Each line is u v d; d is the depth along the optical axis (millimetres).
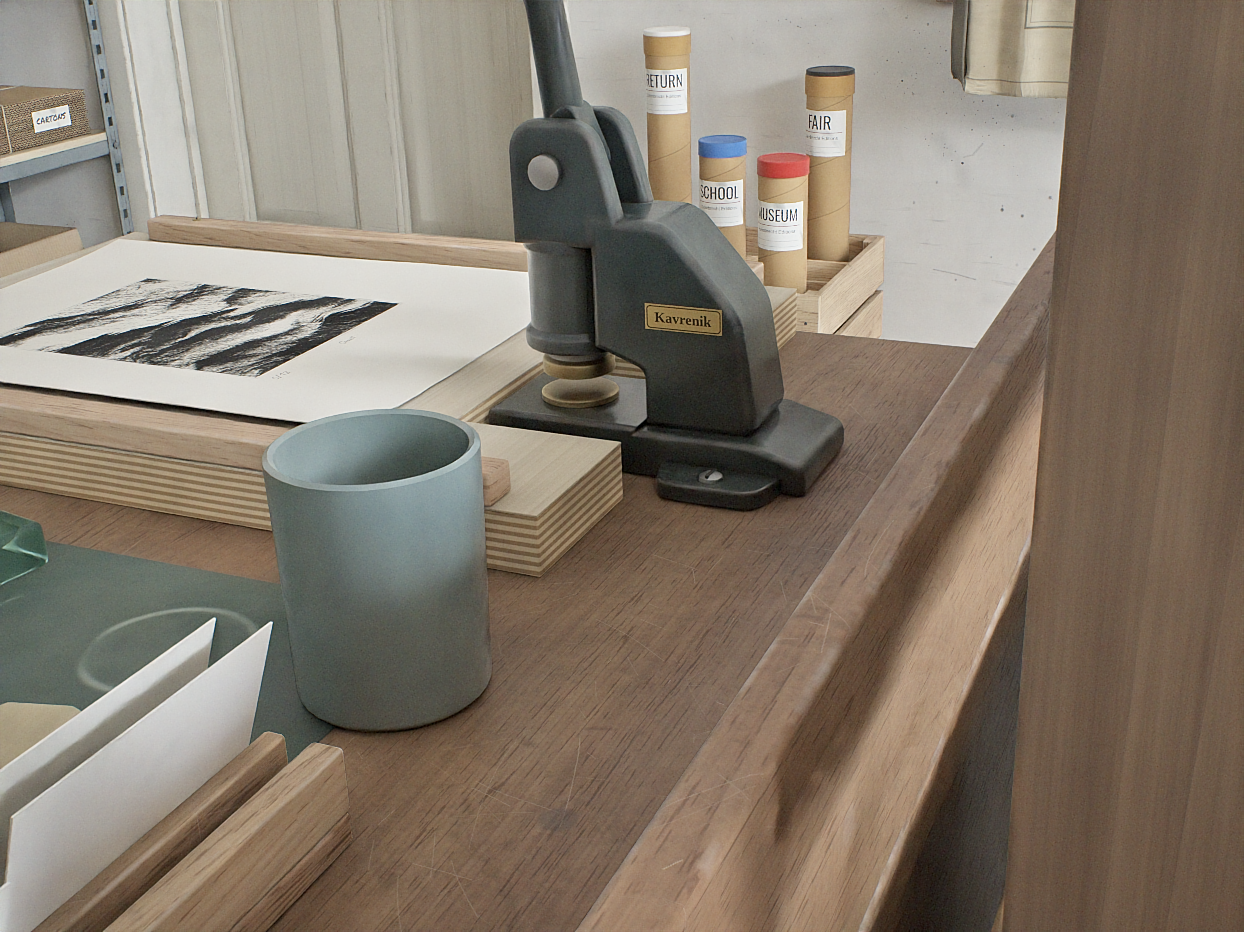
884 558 419
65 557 693
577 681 577
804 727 350
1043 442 268
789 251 2369
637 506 726
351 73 3203
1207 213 243
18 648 615
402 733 547
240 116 3369
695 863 297
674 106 2625
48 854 391
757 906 332
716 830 307
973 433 511
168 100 3337
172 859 438
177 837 439
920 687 479
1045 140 2527
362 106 3222
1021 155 2552
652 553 678
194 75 3367
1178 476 260
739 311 724
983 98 2543
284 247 1085
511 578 659
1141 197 246
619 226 726
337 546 515
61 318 946
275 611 637
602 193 723
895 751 455
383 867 476
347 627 528
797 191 2337
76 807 394
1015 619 763
